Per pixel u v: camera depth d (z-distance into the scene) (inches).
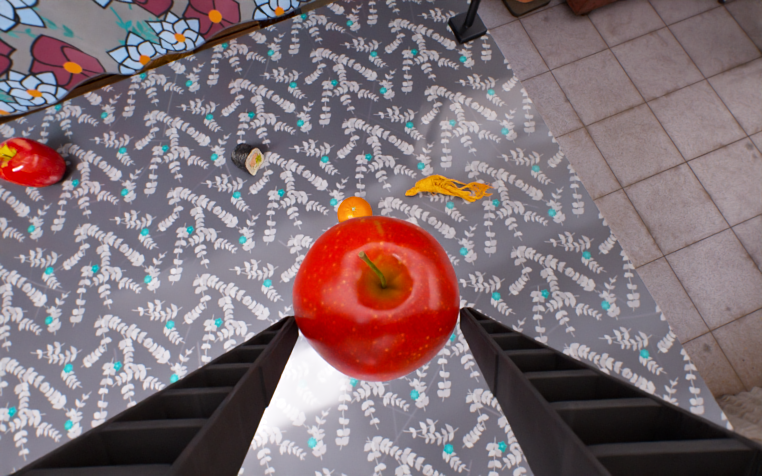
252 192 19.35
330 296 3.74
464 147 19.72
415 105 20.42
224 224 18.95
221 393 2.85
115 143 20.27
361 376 3.92
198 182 19.57
